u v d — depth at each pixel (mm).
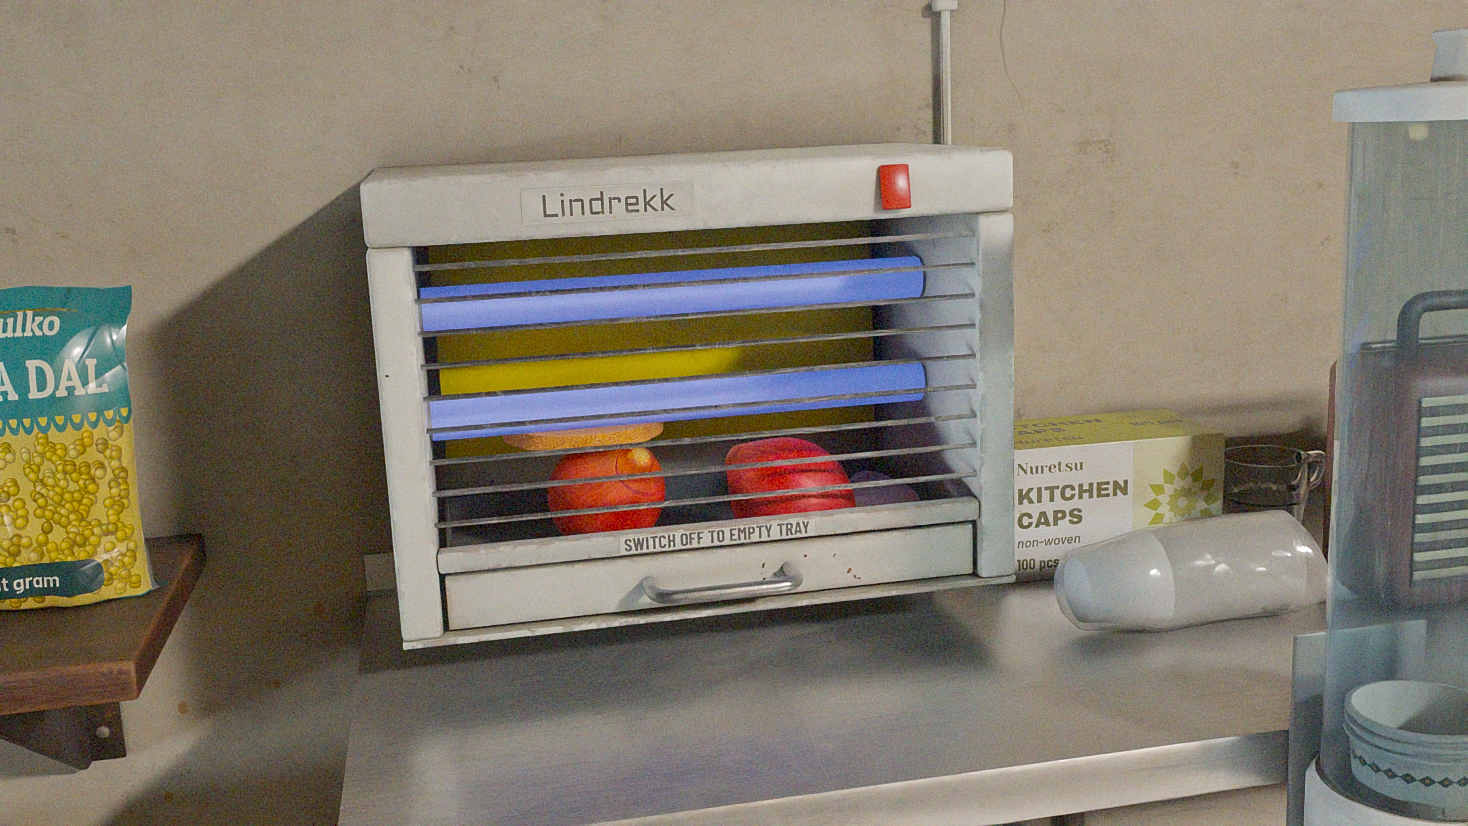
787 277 789
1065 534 952
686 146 974
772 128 984
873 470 1017
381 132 933
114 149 902
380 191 733
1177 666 804
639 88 960
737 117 977
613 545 793
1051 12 1008
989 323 813
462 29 931
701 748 726
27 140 891
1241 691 767
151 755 979
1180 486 960
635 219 761
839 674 813
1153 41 1027
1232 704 751
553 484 784
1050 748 710
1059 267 1045
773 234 960
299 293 941
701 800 672
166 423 940
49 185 898
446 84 935
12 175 893
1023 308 1046
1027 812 701
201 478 951
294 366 949
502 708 786
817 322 978
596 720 765
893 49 990
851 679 805
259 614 976
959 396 852
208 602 967
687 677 818
